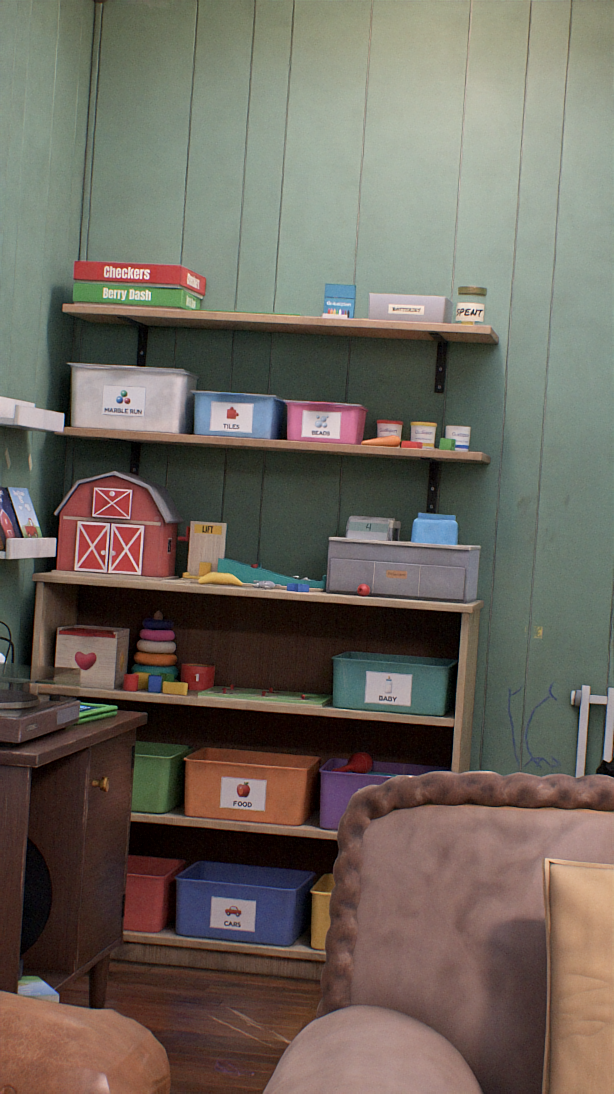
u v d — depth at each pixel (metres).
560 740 5.078
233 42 5.190
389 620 5.120
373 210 5.138
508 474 5.092
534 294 5.077
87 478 4.989
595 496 5.058
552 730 5.081
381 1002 2.062
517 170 5.080
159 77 5.222
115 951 4.941
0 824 3.697
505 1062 1.998
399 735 5.119
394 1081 1.820
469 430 5.020
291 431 4.952
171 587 4.867
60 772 4.101
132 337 5.240
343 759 5.101
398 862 2.078
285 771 4.871
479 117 5.094
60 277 5.111
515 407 5.087
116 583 4.888
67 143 5.092
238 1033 4.327
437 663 5.063
